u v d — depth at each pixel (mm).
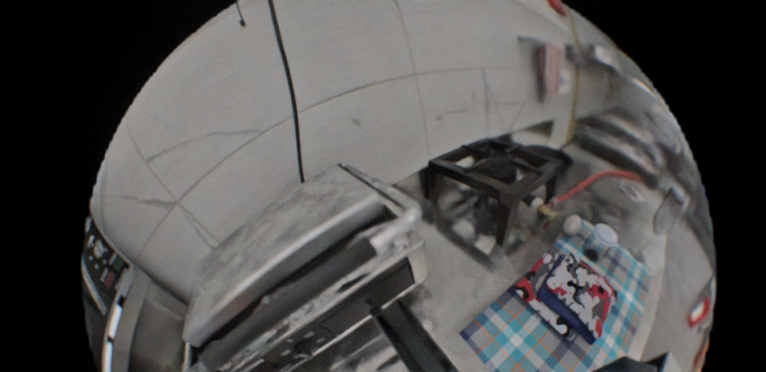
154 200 181
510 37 282
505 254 398
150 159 134
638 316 222
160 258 242
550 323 281
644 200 234
